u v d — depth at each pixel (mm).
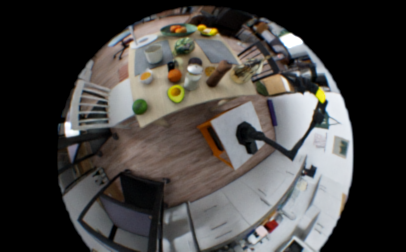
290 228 490
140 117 277
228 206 986
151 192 905
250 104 609
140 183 836
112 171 812
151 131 919
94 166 626
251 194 1002
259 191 978
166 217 1025
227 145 635
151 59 160
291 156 286
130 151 878
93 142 461
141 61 168
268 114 1399
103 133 455
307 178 904
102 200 299
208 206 1102
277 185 887
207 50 242
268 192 883
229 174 1418
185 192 1261
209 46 230
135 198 849
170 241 625
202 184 1311
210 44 223
